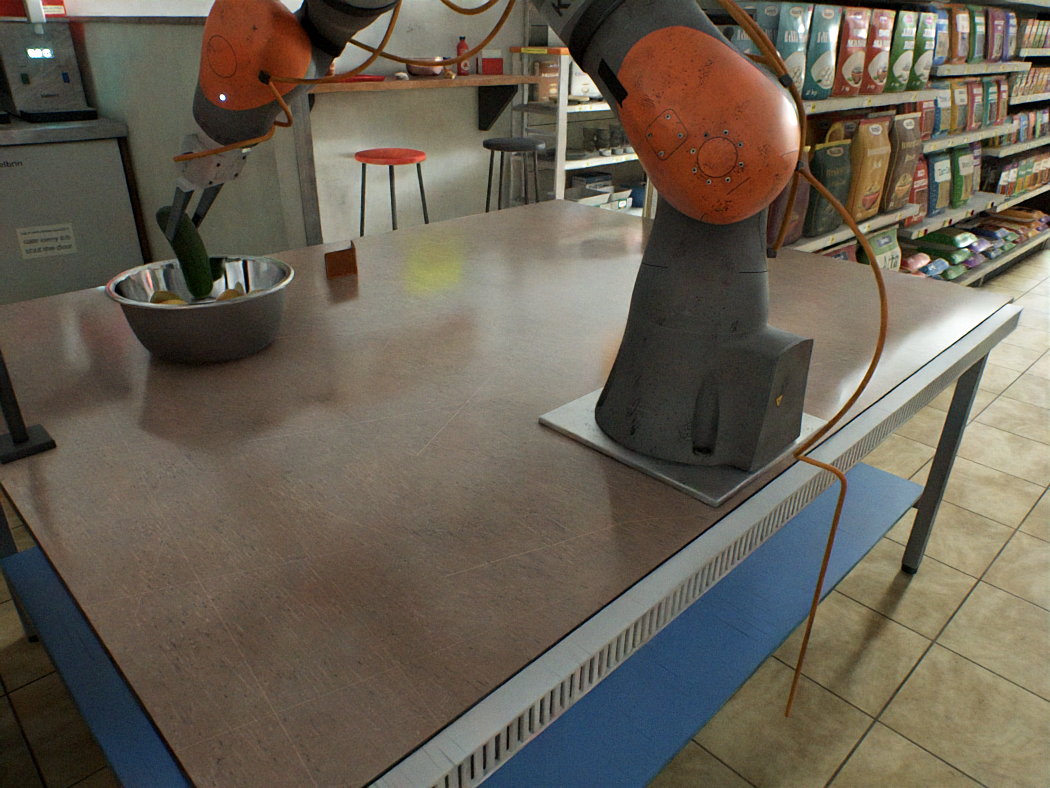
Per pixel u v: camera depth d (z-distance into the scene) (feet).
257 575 2.351
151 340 3.653
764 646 4.296
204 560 2.412
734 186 2.431
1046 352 10.440
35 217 7.859
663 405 2.933
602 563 2.435
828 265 5.664
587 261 5.641
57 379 3.610
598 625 2.194
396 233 6.303
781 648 5.299
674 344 2.864
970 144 11.796
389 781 1.727
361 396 3.505
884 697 4.922
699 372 2.865
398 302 4.717
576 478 2.896
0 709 4.707
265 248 6.484
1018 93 12.263
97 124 7.959
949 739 4.636
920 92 8.909
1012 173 12.839
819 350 4.125
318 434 3.171
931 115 9.785
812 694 4.934
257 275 4.247
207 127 3.284
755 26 2.556
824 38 7.087
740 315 2.812
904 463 7.640
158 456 2.986
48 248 8.036
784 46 6.690
